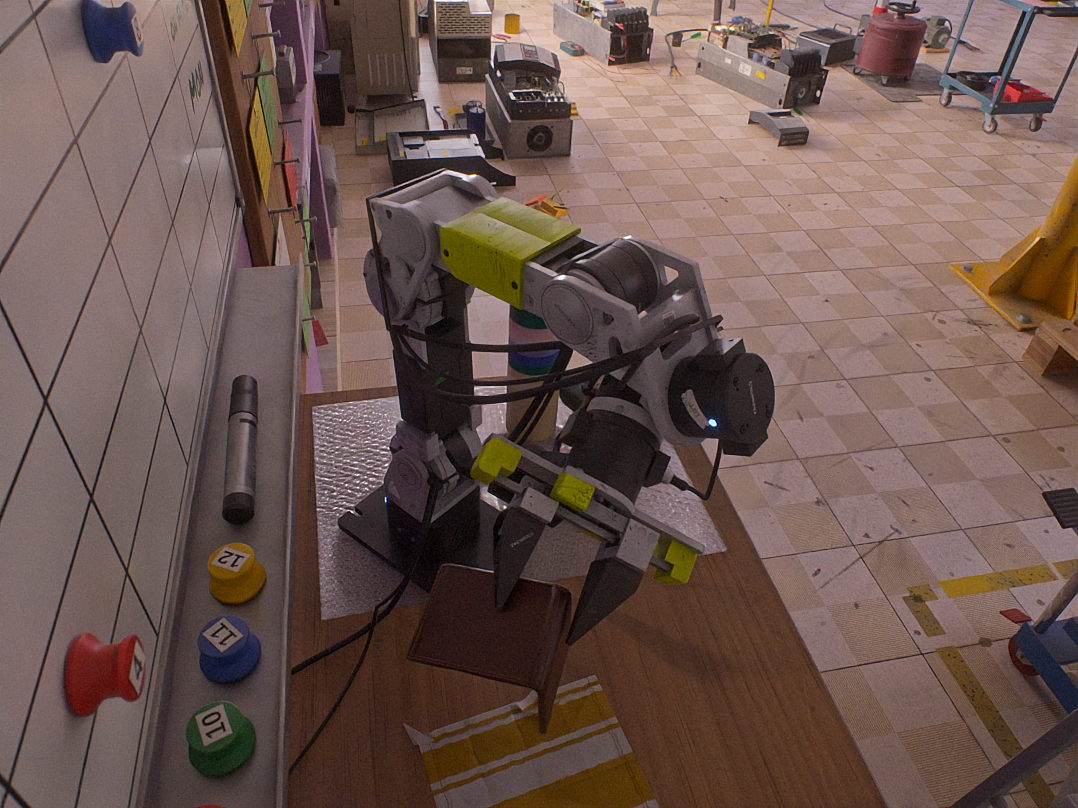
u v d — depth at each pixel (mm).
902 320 2703
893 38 4365
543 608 508
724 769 695
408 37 3768
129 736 357
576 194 3319
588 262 504
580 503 500
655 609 819
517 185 3359
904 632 1752
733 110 4147
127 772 350
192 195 595
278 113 1206
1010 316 2721
